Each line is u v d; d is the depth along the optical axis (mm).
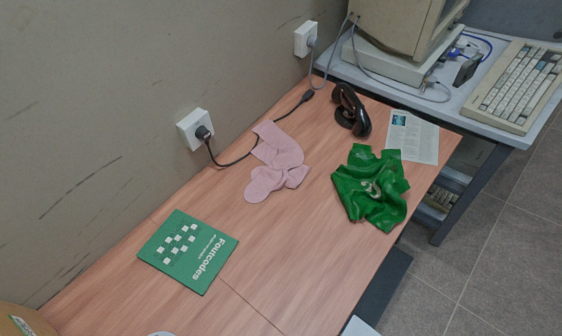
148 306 788
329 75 1279
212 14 788
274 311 763
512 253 1544
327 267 816
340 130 1088
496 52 1214
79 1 573
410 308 1420
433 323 1385
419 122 1087
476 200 1709
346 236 862
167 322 765
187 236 875
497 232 1604
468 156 1265
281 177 973
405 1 981
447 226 1422
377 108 1139
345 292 780
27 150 616
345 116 1100
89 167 722
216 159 1043
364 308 1422
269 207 927
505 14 1232
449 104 1079
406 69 1107
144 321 770
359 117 1013
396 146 1033
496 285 1465
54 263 776
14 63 548
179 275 814
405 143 1038
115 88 683
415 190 935
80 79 625
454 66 1187
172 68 768
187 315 770
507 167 1818
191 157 963
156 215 933
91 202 769
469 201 1257
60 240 757
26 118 592
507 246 1563
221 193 964
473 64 1091
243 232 885
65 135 651
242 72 967
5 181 617
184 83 815
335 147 1046
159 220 923
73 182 711
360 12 1134
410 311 1414
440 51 1142
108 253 874
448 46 1167
